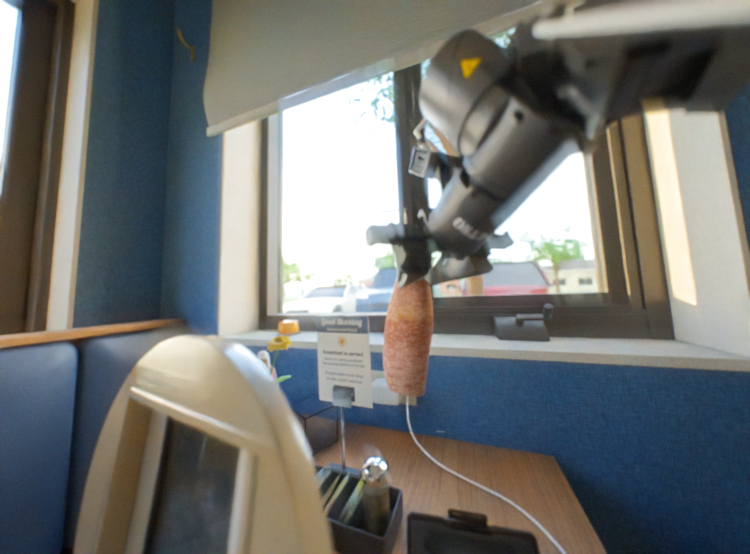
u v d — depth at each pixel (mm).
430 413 512
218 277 759
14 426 465
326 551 111
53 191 707
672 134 477
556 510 326
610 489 405
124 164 778
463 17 508
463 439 487
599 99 130
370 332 731
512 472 395
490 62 143
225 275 768
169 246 854
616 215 576
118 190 760
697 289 447
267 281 883
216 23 793
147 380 197
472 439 482
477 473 396
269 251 900
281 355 655
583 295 567
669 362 392
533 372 455
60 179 718
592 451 417
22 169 687
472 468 407
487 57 147
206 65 859
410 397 524
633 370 407
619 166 559
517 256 620
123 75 790
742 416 361
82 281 676
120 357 614
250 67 699
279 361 656
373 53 577
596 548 277
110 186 743
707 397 375
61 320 653
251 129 905
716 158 400
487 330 622
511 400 464
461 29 513
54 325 664
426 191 738
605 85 120
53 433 511
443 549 237
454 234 192
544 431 442
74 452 546
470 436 483
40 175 714
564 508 328
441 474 397
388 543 269
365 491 301
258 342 685
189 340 178
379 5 567
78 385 559
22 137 691
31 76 712
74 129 711
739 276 378
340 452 461
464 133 160
